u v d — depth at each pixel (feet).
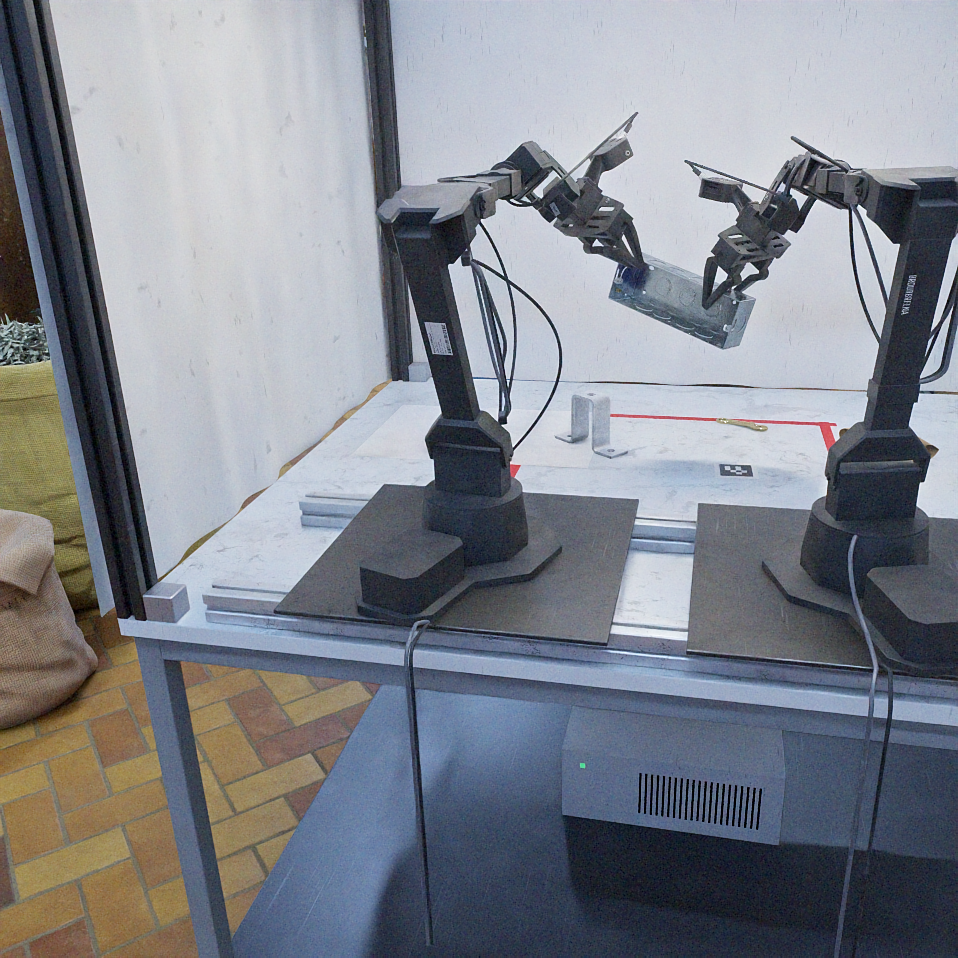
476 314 6.687
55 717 7.908
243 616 3.664
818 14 5.491
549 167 3.829
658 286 4.662
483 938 4.759
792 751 6.010
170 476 4.176
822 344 6.191
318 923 4.884
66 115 3.130
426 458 5.332
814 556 3.463
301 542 4.371
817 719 3.221
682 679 3.252
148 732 7.669
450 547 3.522
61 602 7.960
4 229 11.794
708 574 3.620
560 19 5.826
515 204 4.013
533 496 4.390
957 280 3.091
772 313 6.159
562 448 5.401
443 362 3.410
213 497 4.504
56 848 6.496
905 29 5.414
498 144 6.201
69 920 5.909
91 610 9.590
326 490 4.949
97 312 3.358
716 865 5.150
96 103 3.556
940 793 5.606
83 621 9.389
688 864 5.164
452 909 4.937
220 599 3.659
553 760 6.014
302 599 3.555
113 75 3.635
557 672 3.364
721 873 5.096
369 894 5.051
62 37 3.352
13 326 9.480
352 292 6.086
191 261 4.214
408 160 6.372
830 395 6.146
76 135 3.446
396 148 6.285
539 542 3.868
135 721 7.821
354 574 3.728
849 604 3.316
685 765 5.213
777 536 3.905
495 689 3.497
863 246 5.904
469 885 5.083
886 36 5.457
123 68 3.674
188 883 4.319
